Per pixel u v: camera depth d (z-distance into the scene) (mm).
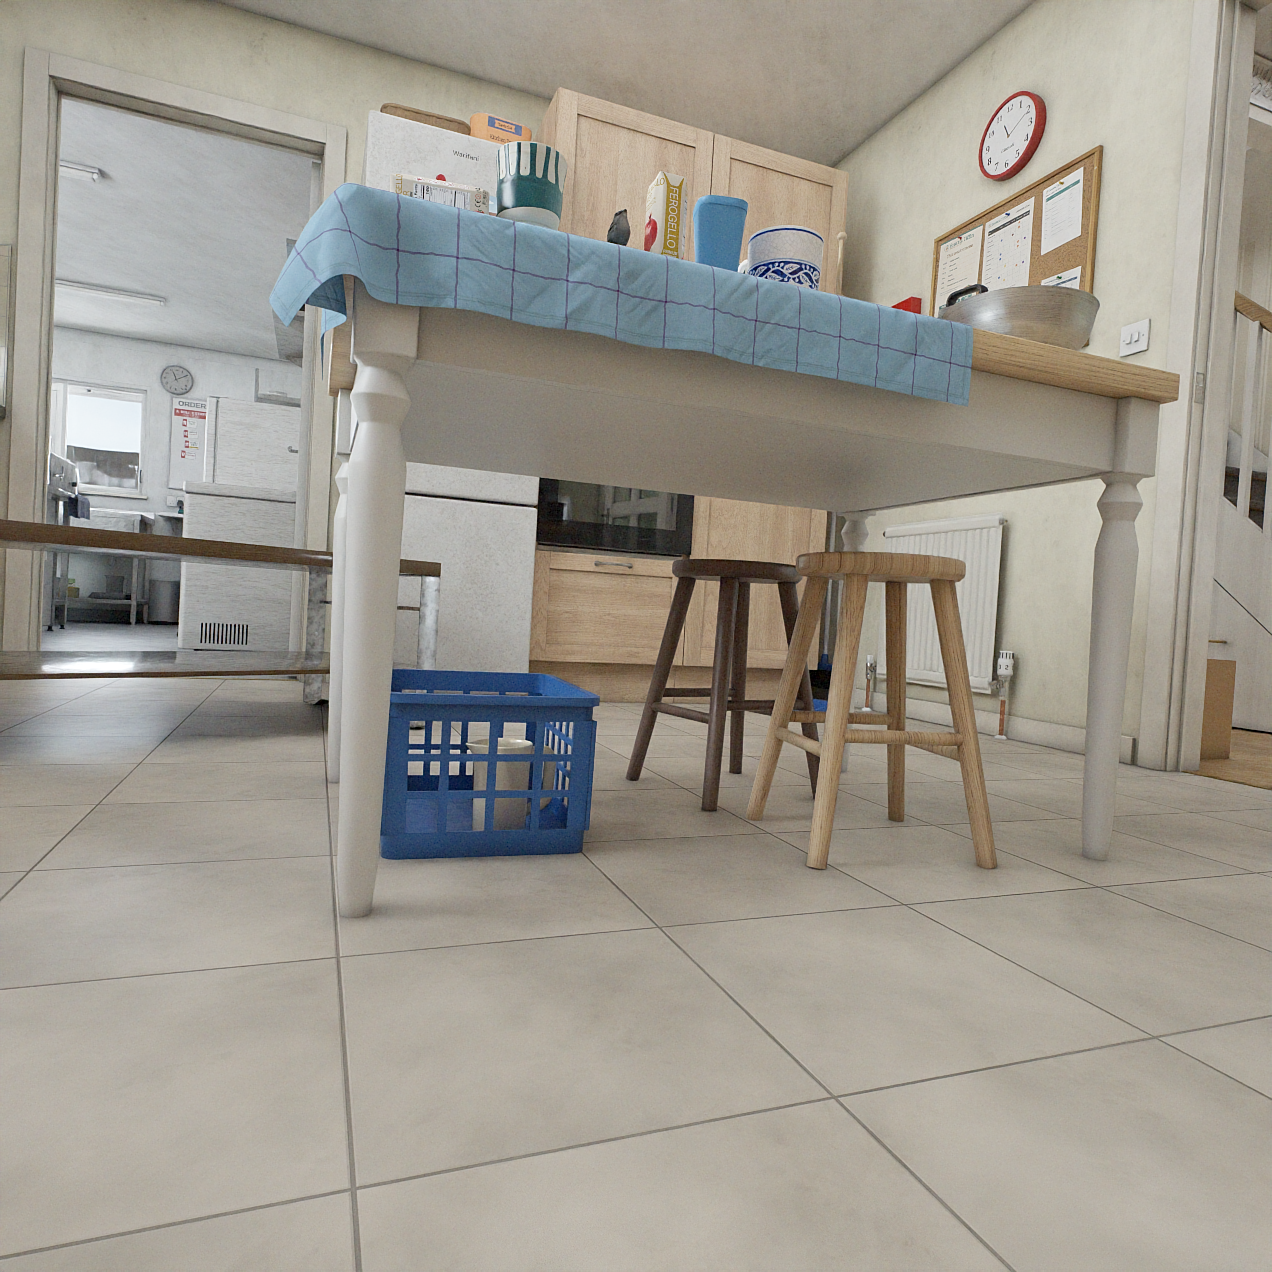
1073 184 2579
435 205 851
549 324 896
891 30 2944
